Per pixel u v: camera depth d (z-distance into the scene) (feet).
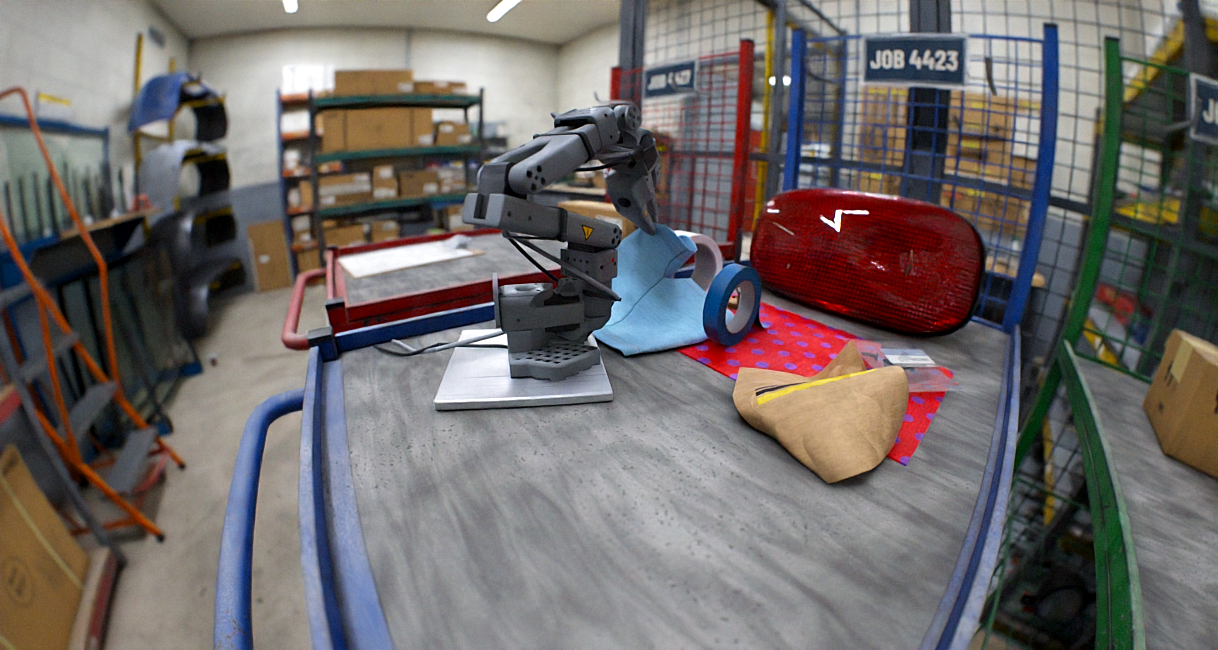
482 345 1.284
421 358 1.280
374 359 1.241
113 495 1.794
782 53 5.854
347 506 0.647
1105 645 0.244
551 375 1.130
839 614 0.490
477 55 14.013
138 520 2.013
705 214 13.363
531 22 13.020
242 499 0.631
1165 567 0.281
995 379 1.222
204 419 4.458
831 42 7.620
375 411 0.963
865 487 0.774
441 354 1.320
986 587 0.414
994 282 5.026
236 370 6.088
